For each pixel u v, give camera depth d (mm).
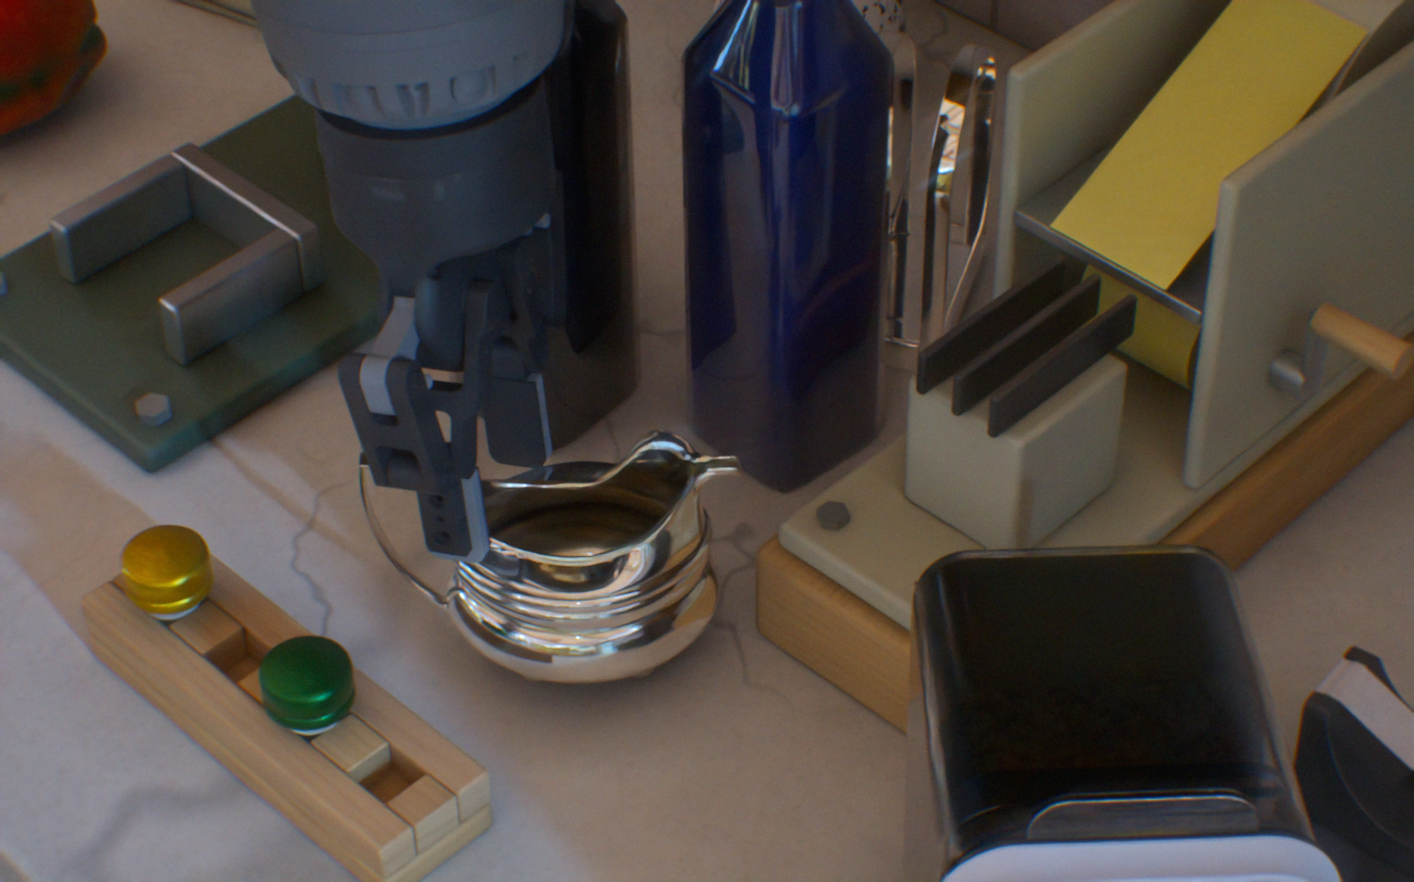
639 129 1296
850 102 1012
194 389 1146
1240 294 977
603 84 1046
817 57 997
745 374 1088
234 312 1162
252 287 1163
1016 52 1338
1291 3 1027
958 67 1111
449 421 1150
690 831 990
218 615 1029
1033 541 1006
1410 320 1105
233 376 1151
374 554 1094
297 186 1245
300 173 1252
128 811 1000
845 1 1005
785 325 1058
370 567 1089
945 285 1135
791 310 1055
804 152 1009
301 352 1162
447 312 935
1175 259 993
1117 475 1037
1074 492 1011
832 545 1013
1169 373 1042
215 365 1157
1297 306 1018
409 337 925
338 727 988
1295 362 1022
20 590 1082
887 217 1069
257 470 1130
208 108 1315
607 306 1113
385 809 960
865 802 999
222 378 1151
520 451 1036
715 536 1099
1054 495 1001
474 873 978
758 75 998
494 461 1132
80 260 1191
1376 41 1017
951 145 1100
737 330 1078
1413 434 1137
